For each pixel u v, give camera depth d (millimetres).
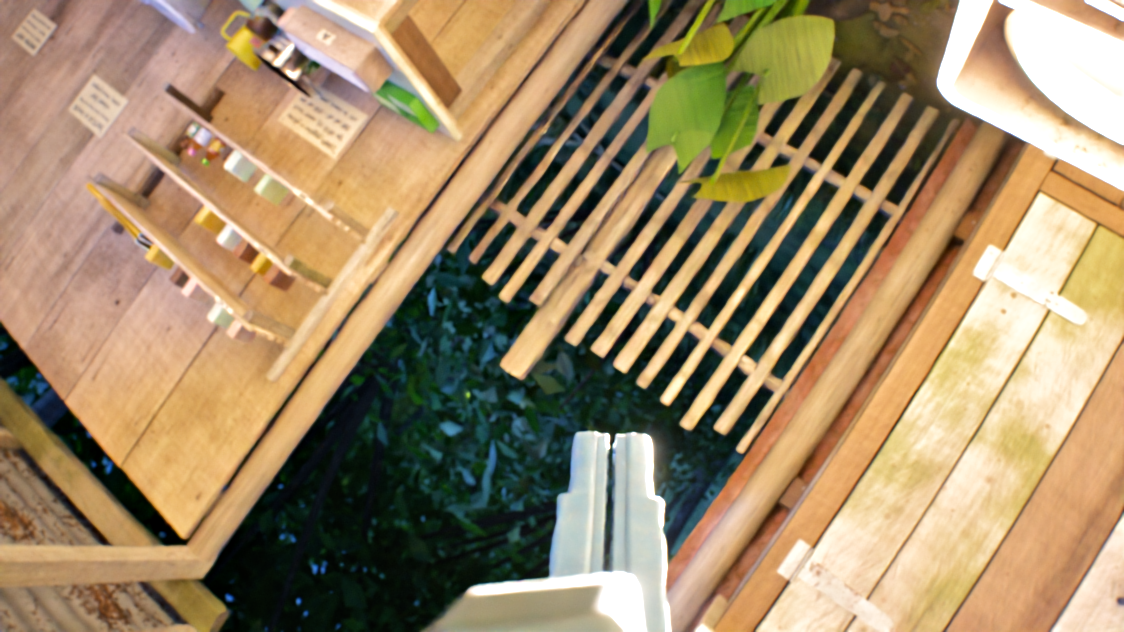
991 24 515
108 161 2484
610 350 4636
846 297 1999
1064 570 1084
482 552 13939
